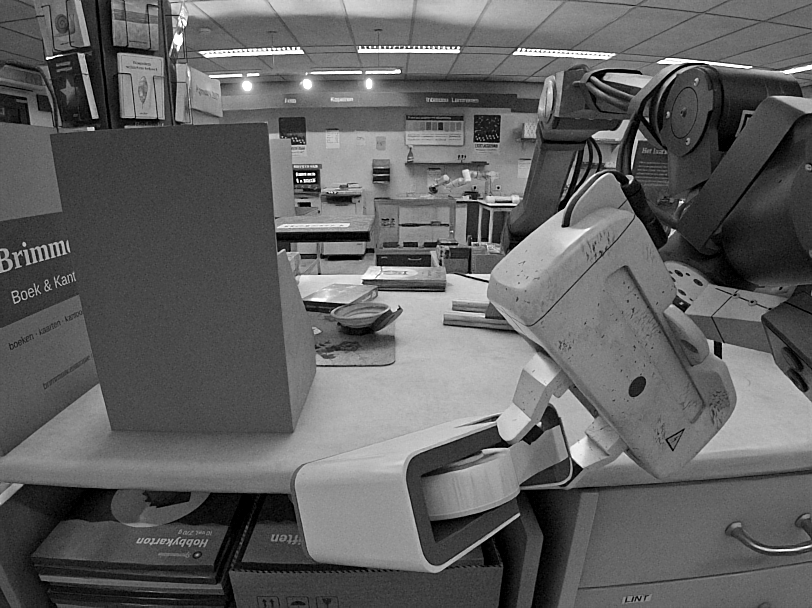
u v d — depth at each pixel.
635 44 4.368
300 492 0.203
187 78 1.394
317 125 6.733
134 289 0.406
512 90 6.620
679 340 0.233
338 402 0.520
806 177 0.168
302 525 0.202
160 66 1.242
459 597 0.497
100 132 0.362
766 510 0.452
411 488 0.162
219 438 0.446
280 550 0.505
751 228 0.192
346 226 0.724
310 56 5.122
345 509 0.182
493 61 5.374
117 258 0.397
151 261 0.399
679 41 4.141
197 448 0.428
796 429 0.443
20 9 3.017
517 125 6.782
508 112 6.720
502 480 0.191
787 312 0.182
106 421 0.471
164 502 0.598
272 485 0.406
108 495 0.605
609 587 0.481
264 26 3.969
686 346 0.234
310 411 0.500
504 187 7.076
